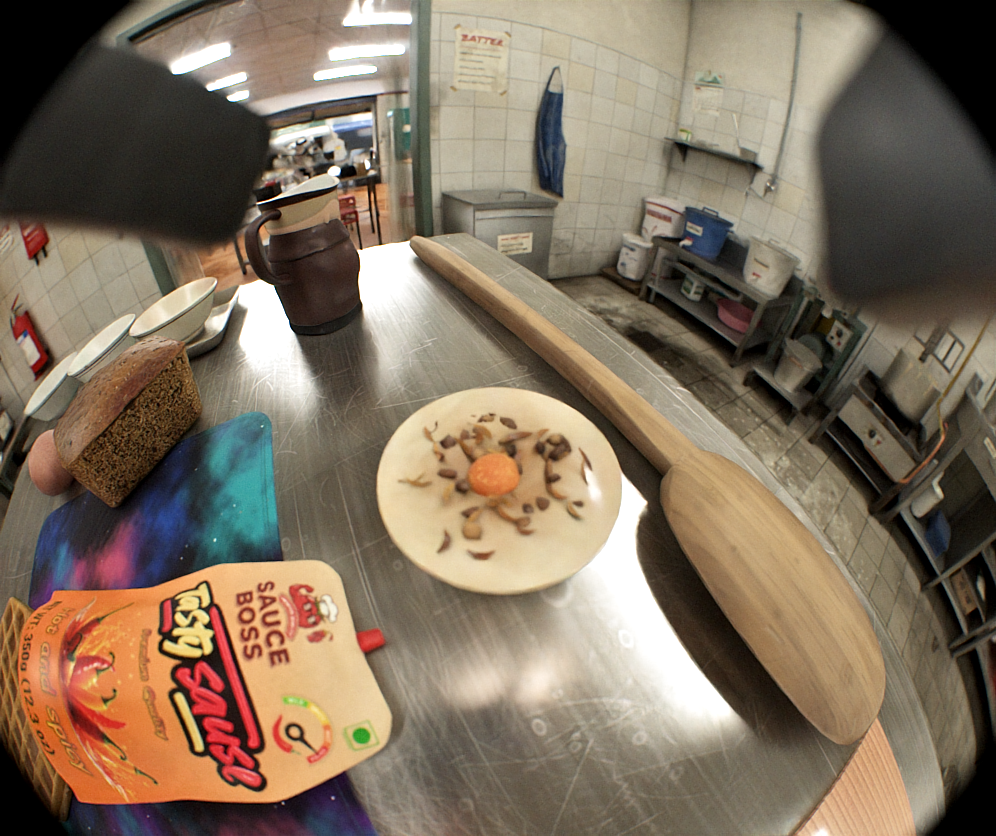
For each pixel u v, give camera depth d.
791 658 0.093
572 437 0.163
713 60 1.016
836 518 1.074
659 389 0.247
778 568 0.120
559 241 2.143
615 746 0.101
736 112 1.197
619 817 0.079
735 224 1.734
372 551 0.156
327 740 0.087
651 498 0.182
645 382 0.252
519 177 1.674
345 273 0.252
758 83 0.904
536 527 0.132
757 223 1.580
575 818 0.080
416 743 0.101
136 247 0.863
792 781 0.070
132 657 0.064
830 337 1.207
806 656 0.092
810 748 0.079
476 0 0.700
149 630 0.078
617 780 0.091
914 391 0.788
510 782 0.092
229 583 0.117
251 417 0.209
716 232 1.642
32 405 0.160
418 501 0.137
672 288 2.115
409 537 0.126
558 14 0.845
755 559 0.124
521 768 0.097
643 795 0.085
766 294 1.518
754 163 1.257
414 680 0.119
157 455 0.169
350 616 0.129
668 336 1.918
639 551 0.161
